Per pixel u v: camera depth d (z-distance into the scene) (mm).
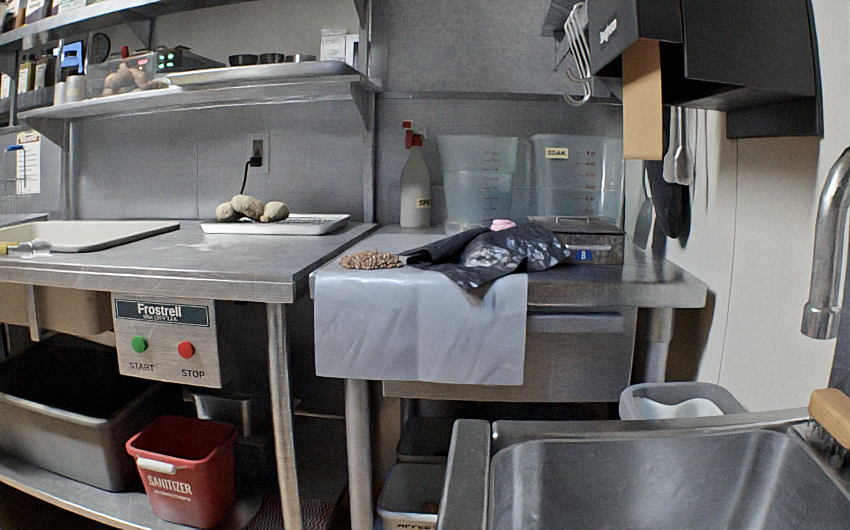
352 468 1023
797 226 591
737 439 430
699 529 437
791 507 371
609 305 890
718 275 868
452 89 1721
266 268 972
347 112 1652
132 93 1412
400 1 1698
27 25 1477
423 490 1280
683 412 761
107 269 965
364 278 923
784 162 622
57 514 1508
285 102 1667
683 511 438
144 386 1587
